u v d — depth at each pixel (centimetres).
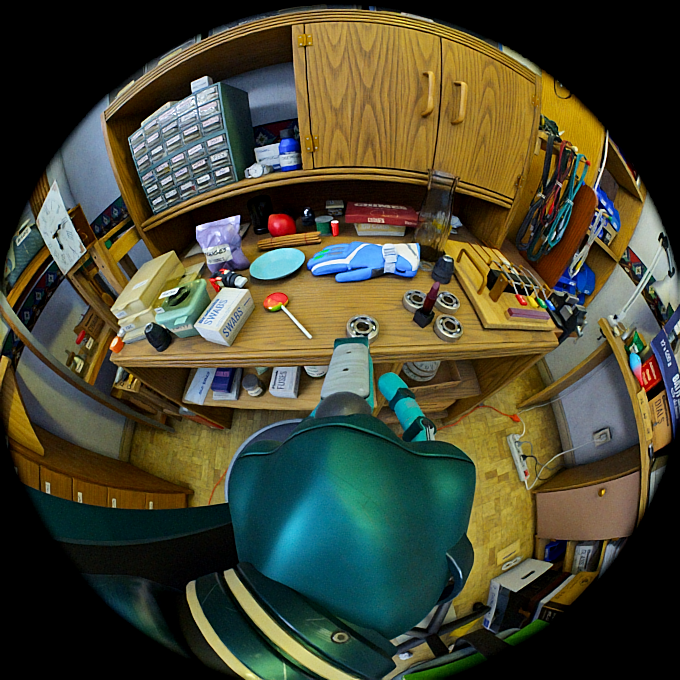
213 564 12.5
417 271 38.7
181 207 32.3
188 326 27.8
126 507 26.8
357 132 24.2
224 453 79.0
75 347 42.8
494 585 29.5
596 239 24.5
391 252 34.9
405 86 13.9
